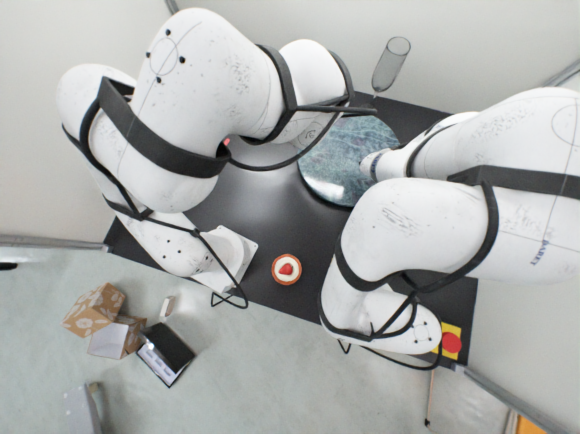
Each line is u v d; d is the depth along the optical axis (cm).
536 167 15.5
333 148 62.7
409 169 29.9
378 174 43.4
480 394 122.7
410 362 127.3
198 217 62.2
